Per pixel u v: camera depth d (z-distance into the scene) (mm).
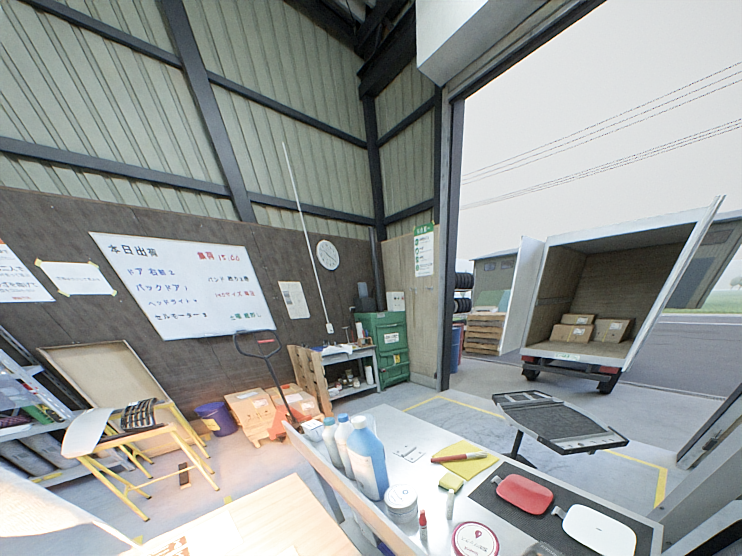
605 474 1951
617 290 3761
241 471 2152
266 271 2587
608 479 1898
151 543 644
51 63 1510
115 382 2128
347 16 2283
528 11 1465
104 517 1727
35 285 1706
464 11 1491
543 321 3692
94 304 1912
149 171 1887
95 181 1771
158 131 1866
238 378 2816
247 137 2192
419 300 3303
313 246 2796
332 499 1269
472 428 2709
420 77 2247
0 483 247
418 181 2701
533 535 571
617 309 3860
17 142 1515
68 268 1768
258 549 617
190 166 2039
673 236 2781
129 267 1949
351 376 3690
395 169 2833
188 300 2260
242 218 2302
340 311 3343
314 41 2246
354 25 2270
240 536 654
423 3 1611
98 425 1539
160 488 1985
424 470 804
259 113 2184
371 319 3233
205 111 1909
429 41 1678
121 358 2111
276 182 2449
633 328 3826
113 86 1674
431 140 2426
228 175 2129
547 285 3246
